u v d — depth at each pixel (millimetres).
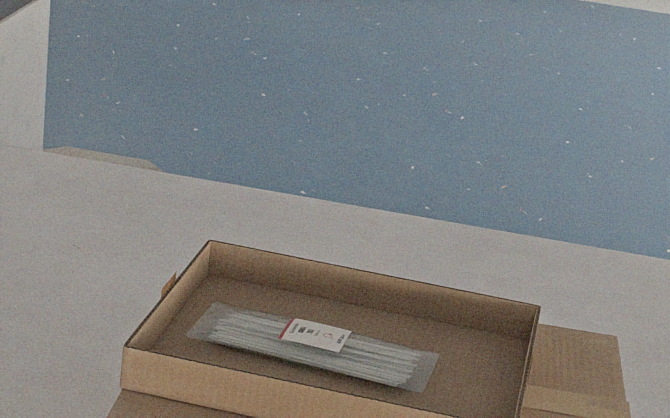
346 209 2354
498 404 1390
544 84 9547
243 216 2272
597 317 2084
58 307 1902
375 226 2302
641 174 8074
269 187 7171
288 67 9171
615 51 10617
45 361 1763
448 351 1483
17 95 3700
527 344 1520
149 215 2228
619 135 8703
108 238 2128
